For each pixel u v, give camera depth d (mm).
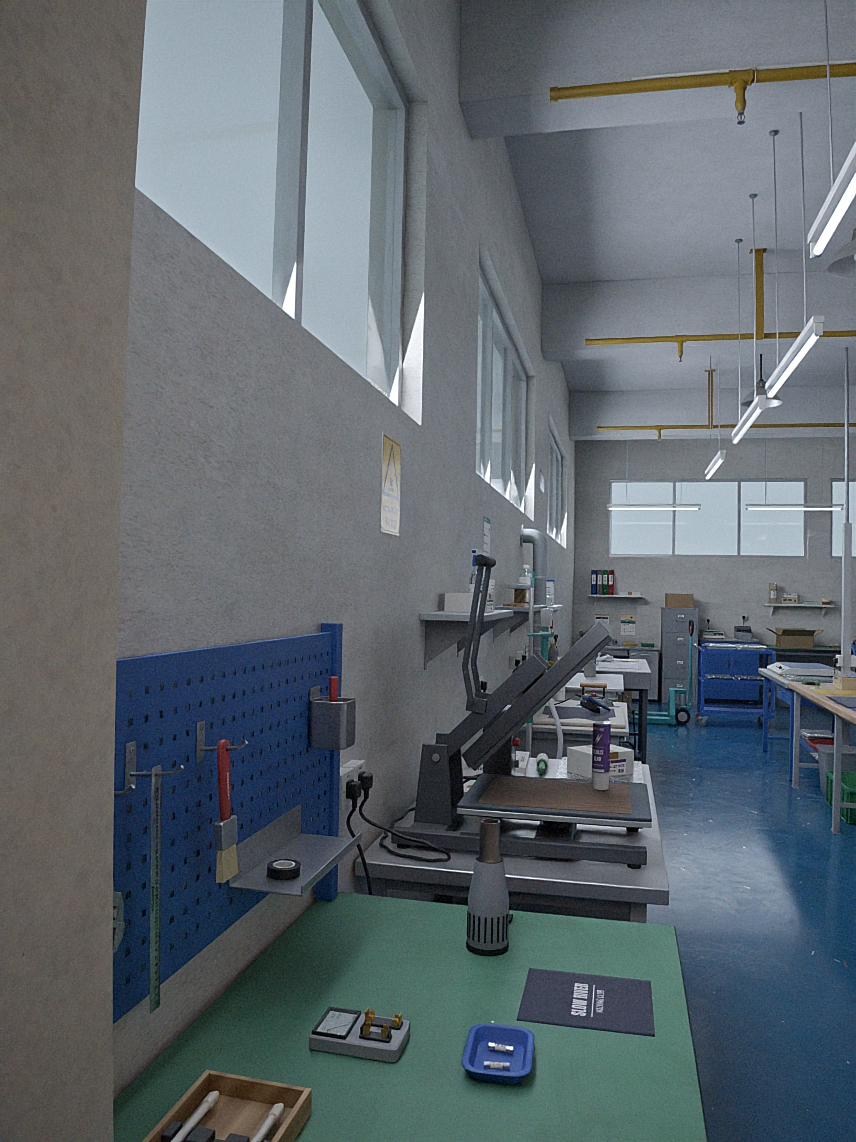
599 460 12392
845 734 6472
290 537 1710
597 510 12377
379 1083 1144
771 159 4817
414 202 2842
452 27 3238
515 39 3337
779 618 11736
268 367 1588
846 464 6547
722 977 3186
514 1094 1123
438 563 3111
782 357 8913
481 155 3942
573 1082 1153
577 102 3358
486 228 4107
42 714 289
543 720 4391
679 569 12078
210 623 1378
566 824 2292
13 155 268
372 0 2333
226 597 1434
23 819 280
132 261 1134
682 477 12106
